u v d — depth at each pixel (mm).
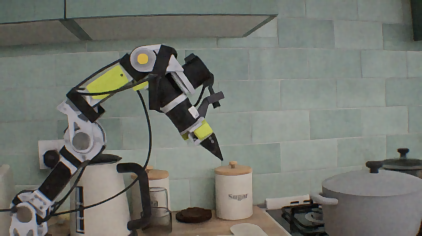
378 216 737
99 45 1170
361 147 1307
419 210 753
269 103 1252
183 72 775
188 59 786
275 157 1262
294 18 1257
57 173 750
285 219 1123
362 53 1294
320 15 1267
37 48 1142
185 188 1224
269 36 1245
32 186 1155
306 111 1272
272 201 1239
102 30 1019
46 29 941
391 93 1317
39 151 1120
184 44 1207
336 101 1288
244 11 899
